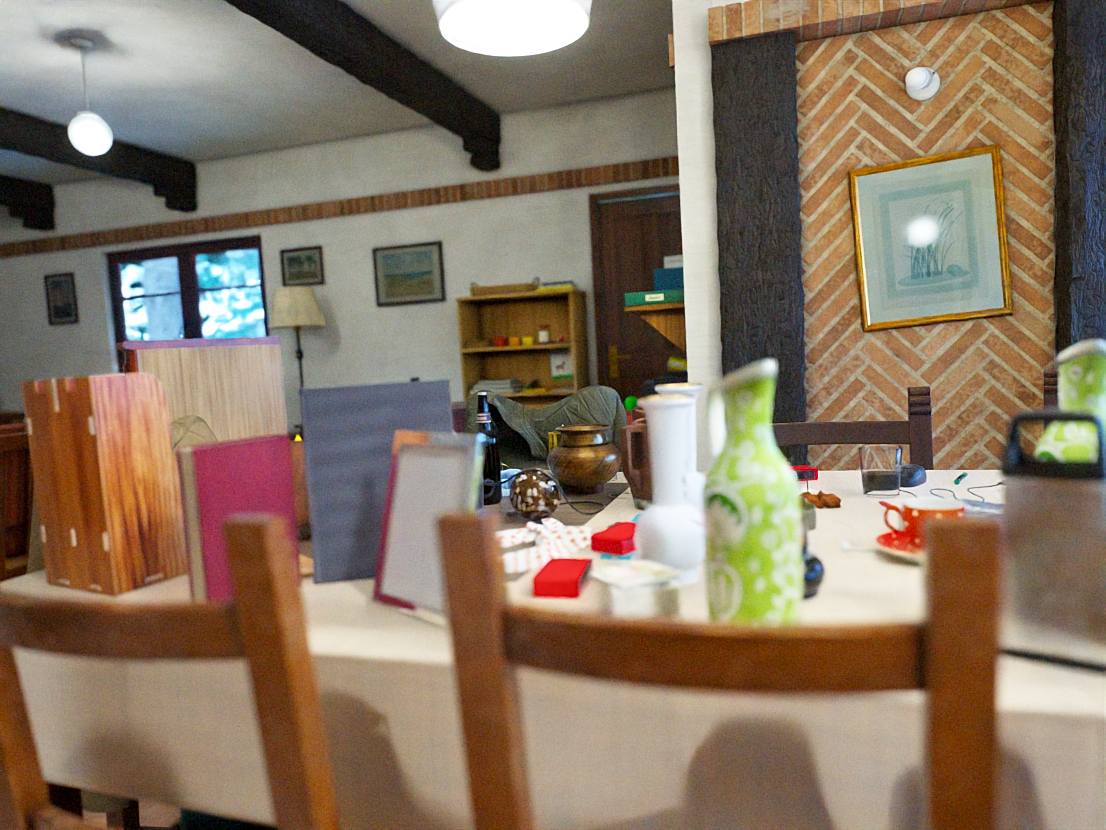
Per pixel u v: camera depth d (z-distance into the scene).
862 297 2.661
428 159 5.121
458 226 5.102
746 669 0.582
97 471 1.101
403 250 5.226
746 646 0.578
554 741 0.786
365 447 1.121
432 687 0.823
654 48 4.000
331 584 1.124
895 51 2.581
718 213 2.699
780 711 0.713
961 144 2.548
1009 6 2.465
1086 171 2.330
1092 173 2.331
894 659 0.566
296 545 1.110
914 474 1.602
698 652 0.588
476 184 5.015
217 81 4.123
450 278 5.155
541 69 4.208
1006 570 0.746
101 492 1.102
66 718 0.991
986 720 0.555
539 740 0.791
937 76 2.535
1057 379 2.186
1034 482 0.726
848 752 0.698
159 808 1.927
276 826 0.737
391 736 0.844
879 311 2.660
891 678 0.569
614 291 4.853
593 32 3.756
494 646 0.657
